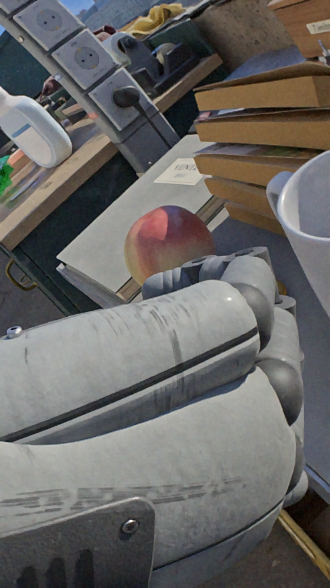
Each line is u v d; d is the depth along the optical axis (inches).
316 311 9.16
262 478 2.77
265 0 17.31
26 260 29.63
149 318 2.76
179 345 2.65
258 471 2.74
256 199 11.48
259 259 3.74
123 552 2.62
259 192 11.21
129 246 13.67
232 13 20.96
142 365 2.63
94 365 2.65
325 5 8.46
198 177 17.36
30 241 29.10
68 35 22.08
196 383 2.69
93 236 21.64
